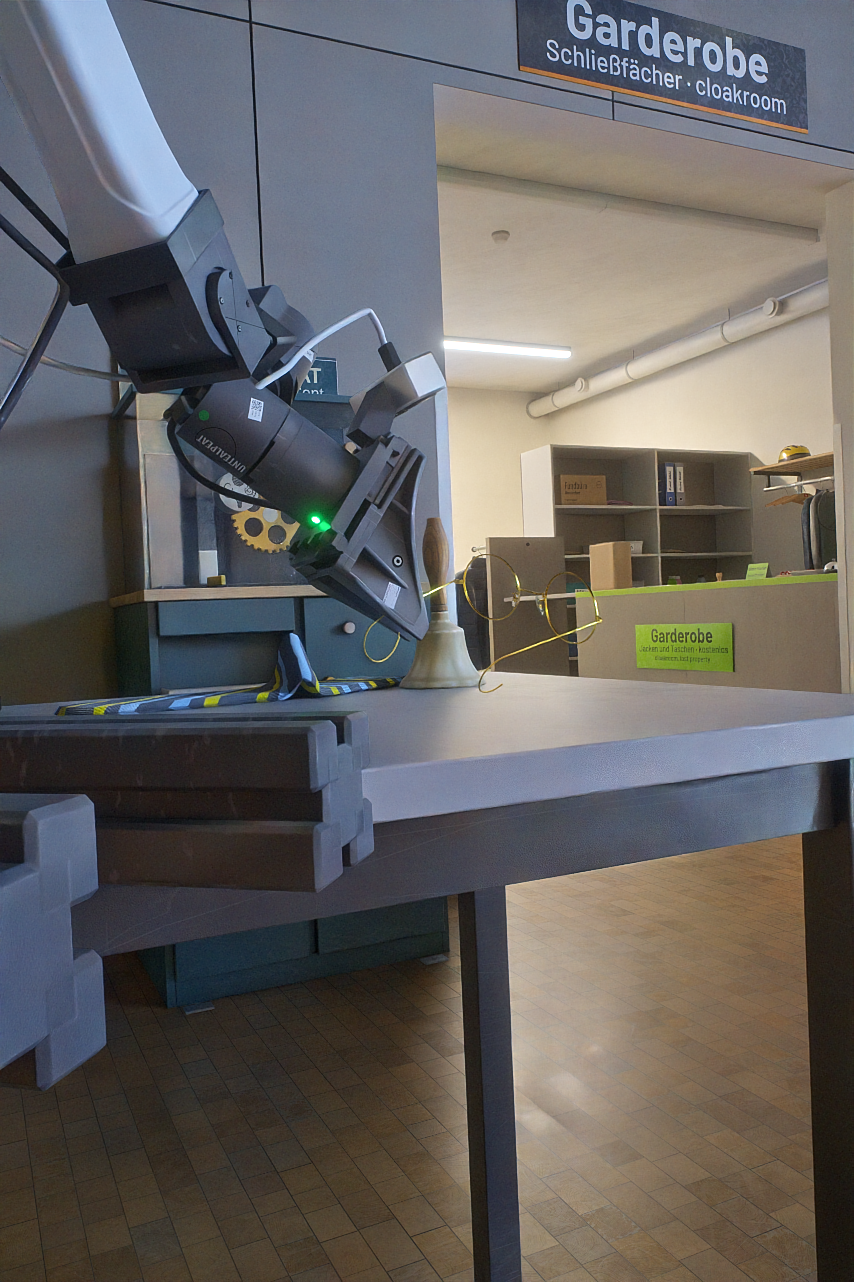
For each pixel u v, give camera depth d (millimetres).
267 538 2571
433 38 2939
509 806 513
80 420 2525
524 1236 1298
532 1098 1667
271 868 239
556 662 6673
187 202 533
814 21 3579
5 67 475
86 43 472
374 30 2860
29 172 2472
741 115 3431
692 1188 1389
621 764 494
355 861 260
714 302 7171
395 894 486
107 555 2554
